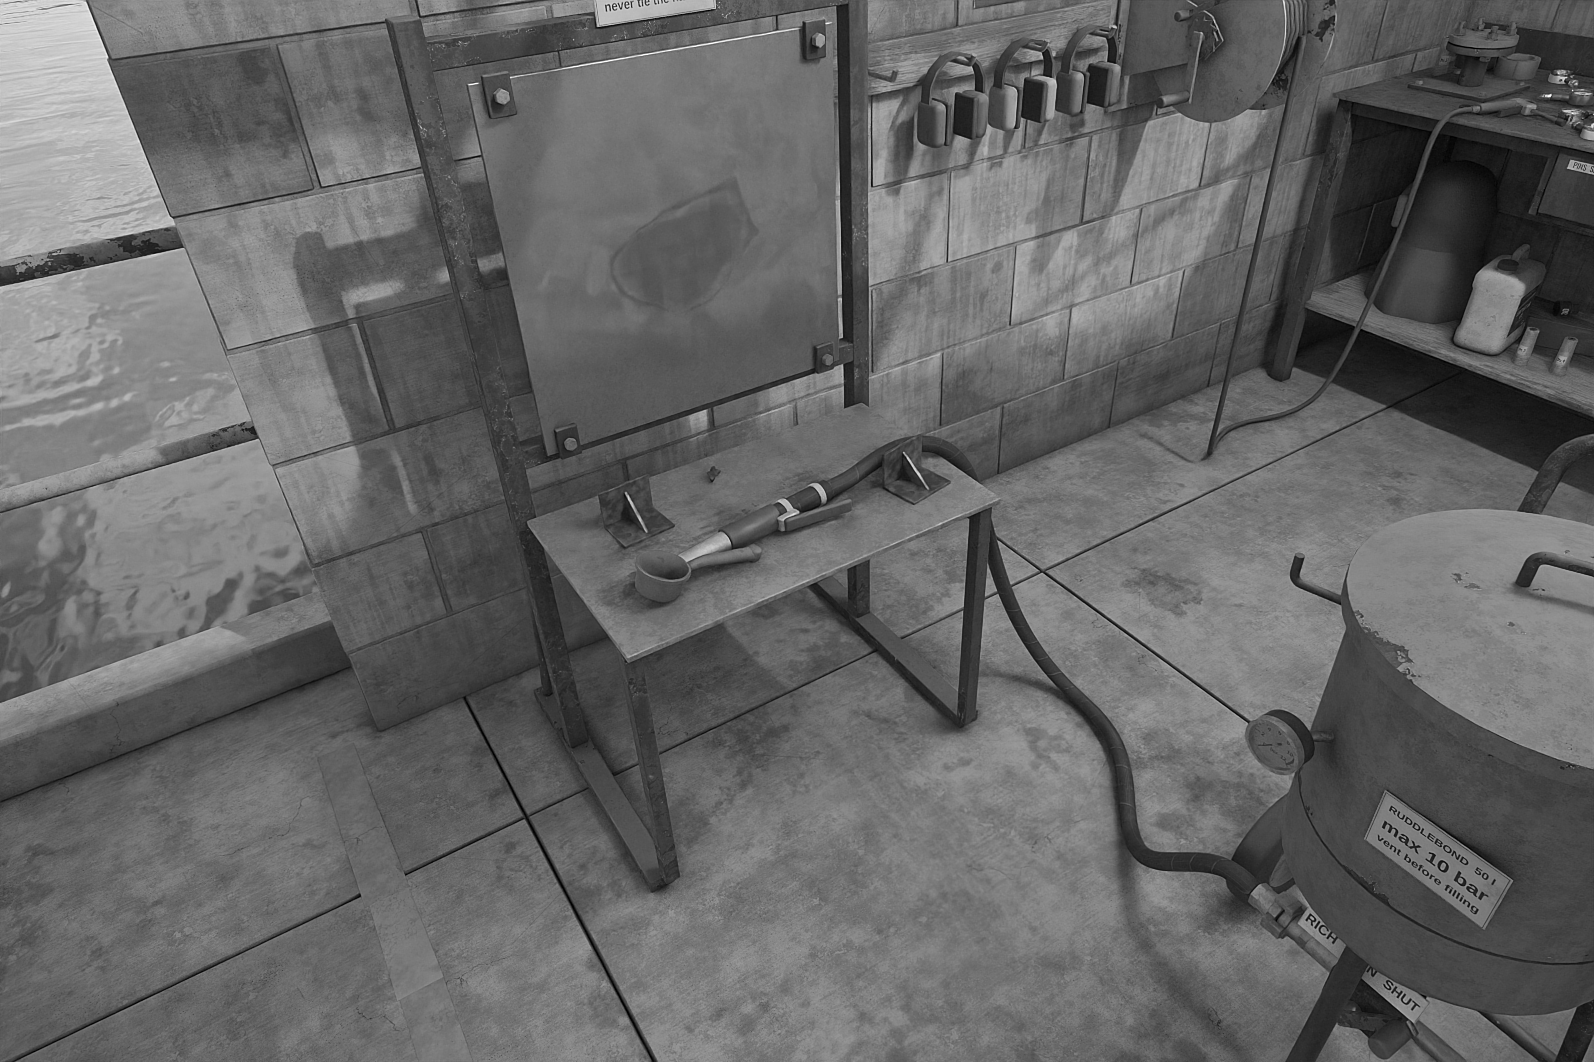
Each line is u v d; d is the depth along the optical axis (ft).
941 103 7.284
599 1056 5.652
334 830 6.967
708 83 5.482
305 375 6.164
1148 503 9.607
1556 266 10.673
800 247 6.289
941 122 7.306
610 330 5.874
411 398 6.579
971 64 7.125
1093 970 5.933
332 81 5.514
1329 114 10.141
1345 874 4.113
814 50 5.672
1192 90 7.794
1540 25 10.078
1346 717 3.967
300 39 5.358
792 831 6.799
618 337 5.923
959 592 8.690
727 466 6.615
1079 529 9.328
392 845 6.841
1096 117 8.534
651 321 5.987
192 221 5.484
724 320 6.250
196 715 7.727
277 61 5.351
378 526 6.880
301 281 5.906
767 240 6.141
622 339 5.943
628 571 5.781
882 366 8.599
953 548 9.181
